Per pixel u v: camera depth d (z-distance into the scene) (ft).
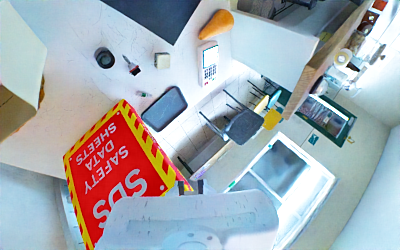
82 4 0.675
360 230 4.811
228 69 2.106
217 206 0.531
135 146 1.017
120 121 1.163
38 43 0.595
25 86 0.346
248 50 1.632
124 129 1.113
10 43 0.350
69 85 0.907
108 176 0.959
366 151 7.331
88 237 0.784
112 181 0.934
